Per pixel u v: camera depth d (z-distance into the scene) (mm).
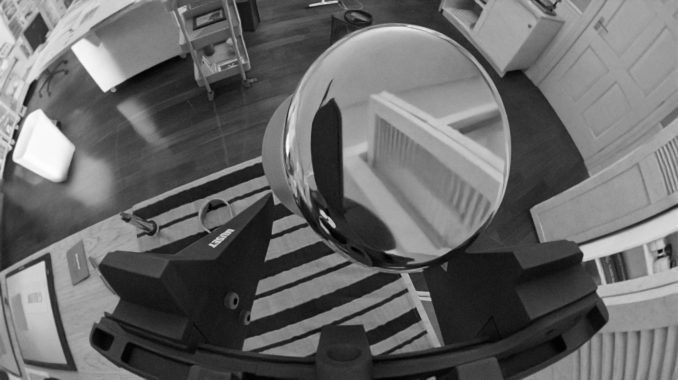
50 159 981
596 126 1450
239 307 84
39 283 236
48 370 150
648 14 524
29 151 754
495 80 1887
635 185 618
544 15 1229
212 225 366
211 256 72
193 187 383
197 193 381
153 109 1469
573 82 1546
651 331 92
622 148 1214
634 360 99
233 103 1530
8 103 1147
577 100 1577
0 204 853
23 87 1371
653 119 831
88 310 263
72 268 284
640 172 583
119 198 1200
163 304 51
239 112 1506
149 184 1262
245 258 91
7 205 914
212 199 368
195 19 1245
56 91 1485
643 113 924
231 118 1484
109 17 669
